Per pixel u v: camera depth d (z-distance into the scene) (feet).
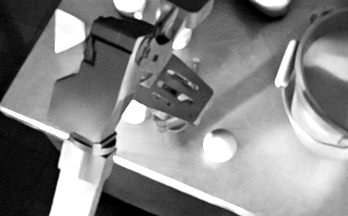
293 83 2.860
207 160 2.696
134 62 1.336
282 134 2.741
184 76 1.664
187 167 2.684
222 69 2.906
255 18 3.037
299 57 2.212
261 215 2.571
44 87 2.894
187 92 1.650
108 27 1.308
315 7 3.060
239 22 3.028
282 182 2.636
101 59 1.331
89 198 1.530
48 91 2.883
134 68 1.357
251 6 3.072
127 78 1.340
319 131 2.328
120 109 1.479
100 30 1.318
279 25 3.014
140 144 2.742
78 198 1.545
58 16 3.083
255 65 2.911
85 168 1.482
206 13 1.658
